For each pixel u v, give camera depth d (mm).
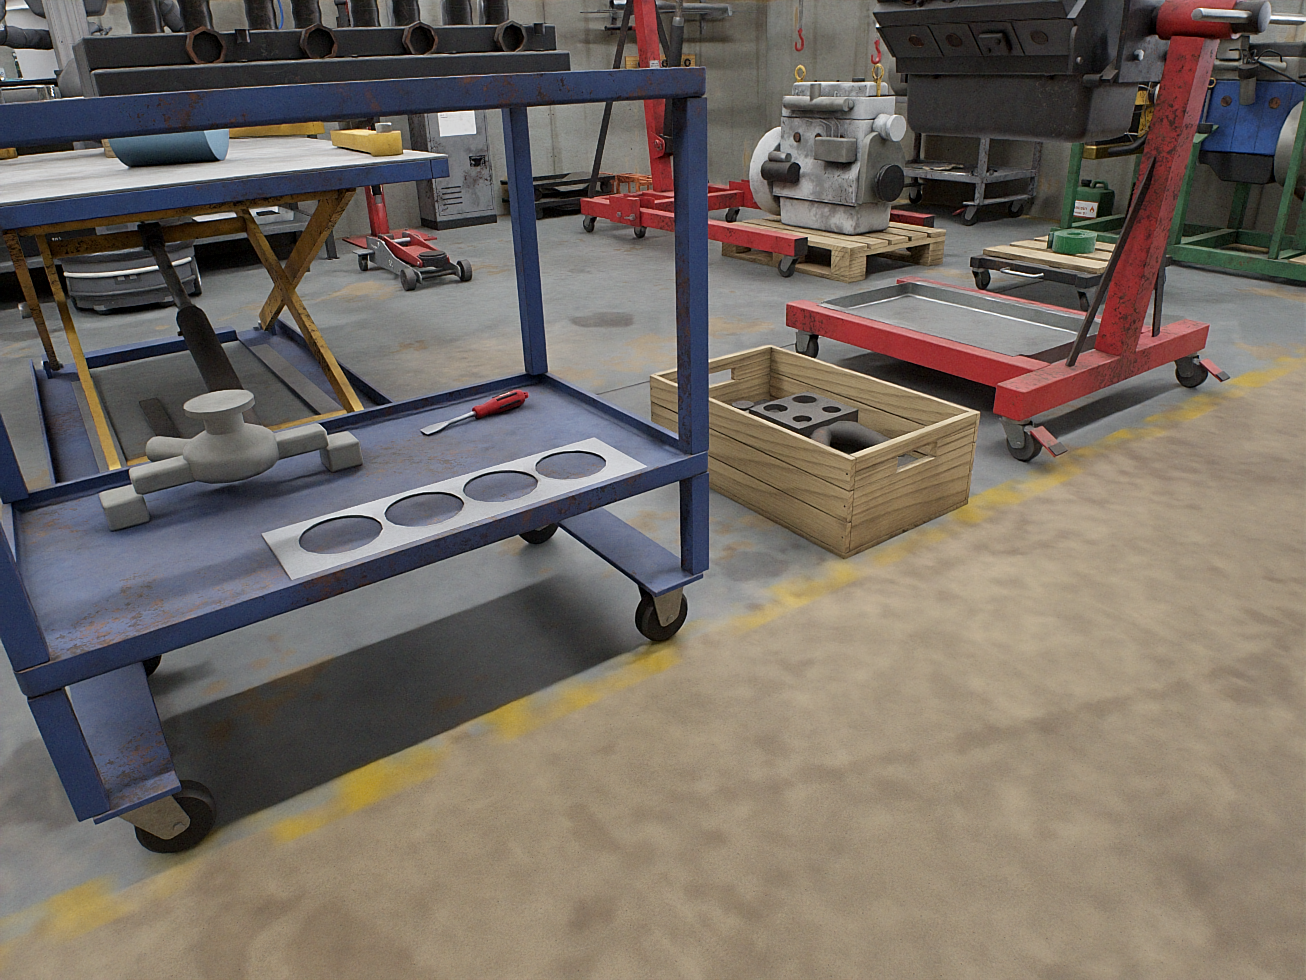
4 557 796
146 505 1160
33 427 2382
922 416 1817
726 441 1807
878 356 2699
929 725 1206
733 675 1320
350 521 1152
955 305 2715
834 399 2013
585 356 2787
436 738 1214
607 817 1076
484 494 1213
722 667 1339
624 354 2793
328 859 1027
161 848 1017
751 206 4861
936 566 1582
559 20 5352
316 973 892
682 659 1360
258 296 3731
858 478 1556
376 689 1314
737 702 1264
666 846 1033
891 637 1393
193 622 919
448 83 886
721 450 1829
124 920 952
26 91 2259
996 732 1188
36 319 2171
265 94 794
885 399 1888
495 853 1031
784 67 6212
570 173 5701
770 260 3930
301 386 2572
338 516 1158
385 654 1393
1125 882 959
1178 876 962
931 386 2441
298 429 1275
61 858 1031
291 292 2389
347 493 1229
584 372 2643
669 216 4198
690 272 1145
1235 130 3578
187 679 1346
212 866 1020
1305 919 902
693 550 1321
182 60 850
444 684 1321
